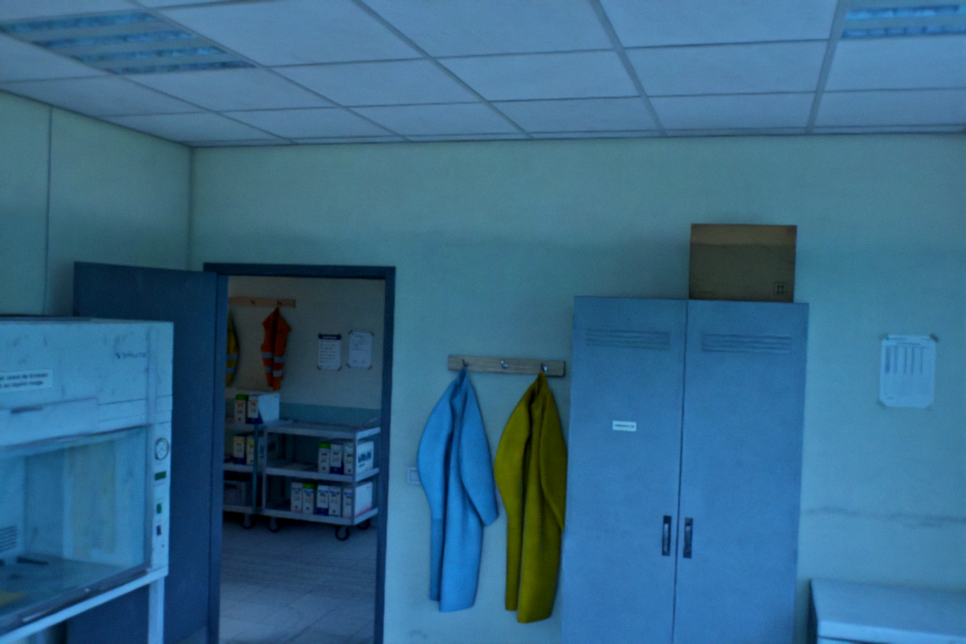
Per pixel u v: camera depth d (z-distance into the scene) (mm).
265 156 4521
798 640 3803
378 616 4358
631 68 2845
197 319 4438
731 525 3433
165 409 3462
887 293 3686
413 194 4291
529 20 2415
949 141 3610
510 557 4094
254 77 3143
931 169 3631
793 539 3367
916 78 2829
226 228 4592
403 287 4311
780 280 3446
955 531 3620
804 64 2730
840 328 3741
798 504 3360
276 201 4506
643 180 3972
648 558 3527
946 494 3629
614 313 3555
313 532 7429
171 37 2701
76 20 2544
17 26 2633
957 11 2223
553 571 4018
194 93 3418
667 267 3947
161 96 3481
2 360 2693
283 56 2856
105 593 3171
